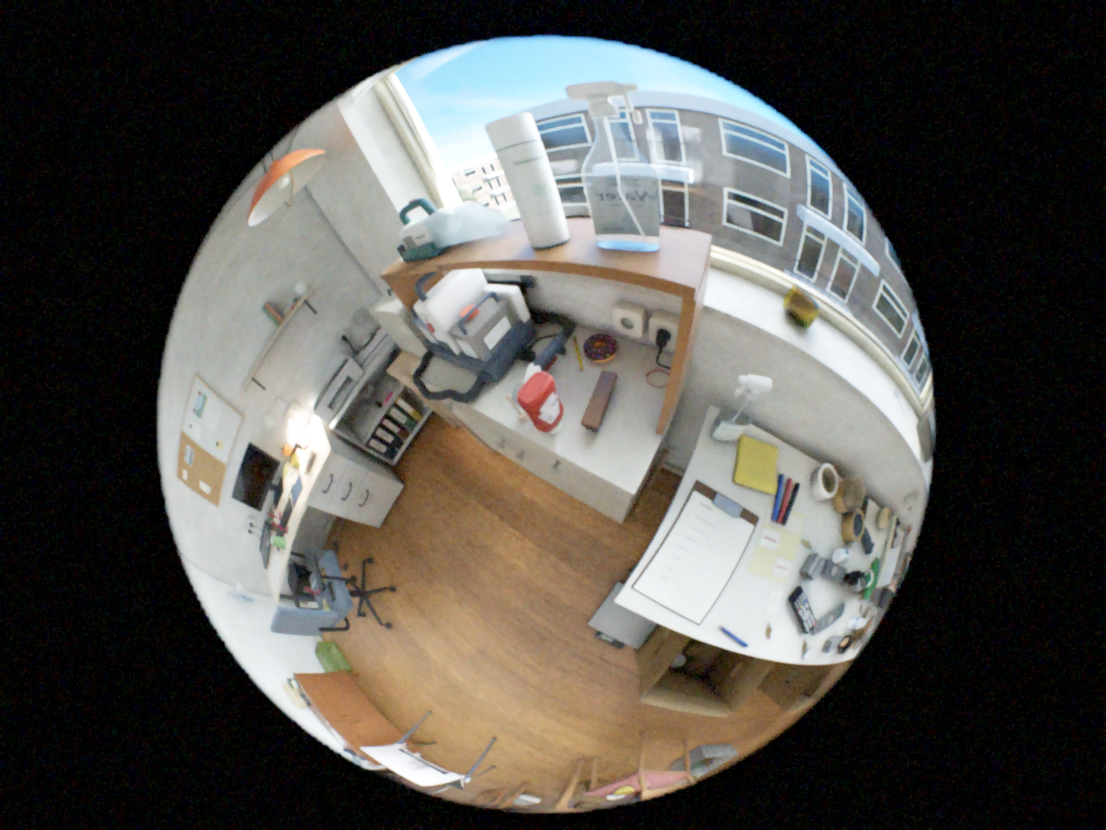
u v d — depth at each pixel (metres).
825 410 0.360
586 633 0.991
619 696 0.730
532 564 1.249
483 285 0.675
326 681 0.551
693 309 0.243
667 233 0.286
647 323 0.606
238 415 0.750
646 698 0.454
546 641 1.010
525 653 0.990
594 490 0.758
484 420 0.818
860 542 0.239
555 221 0.286
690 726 0.432
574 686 0.826
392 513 1.619
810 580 0.288
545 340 0.781
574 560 1.208
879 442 0.211
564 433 0.614
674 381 0.372
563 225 0.299
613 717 0.646
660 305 0.529
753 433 0.563
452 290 0.599
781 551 0.391
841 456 0.376
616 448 0.563
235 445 0.754
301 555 1.339
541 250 0.325
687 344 0.294
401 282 0.688
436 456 1.747
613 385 0.597
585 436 0.596
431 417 1.941
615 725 0.603
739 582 0.405
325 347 1.284
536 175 0.216
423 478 1.689
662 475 1.294
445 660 1.015
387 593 1.314
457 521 1.473
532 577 1.213
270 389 0.976
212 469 0.526
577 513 1.327
